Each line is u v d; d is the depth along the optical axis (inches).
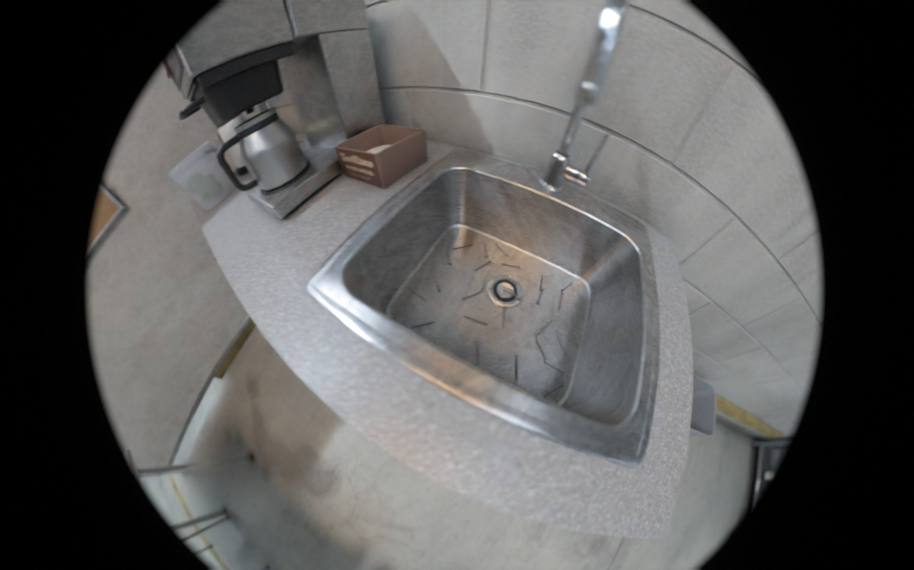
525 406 7.39
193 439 23.38
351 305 9.48
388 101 17.25
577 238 15.90
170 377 18.80
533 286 18.18
